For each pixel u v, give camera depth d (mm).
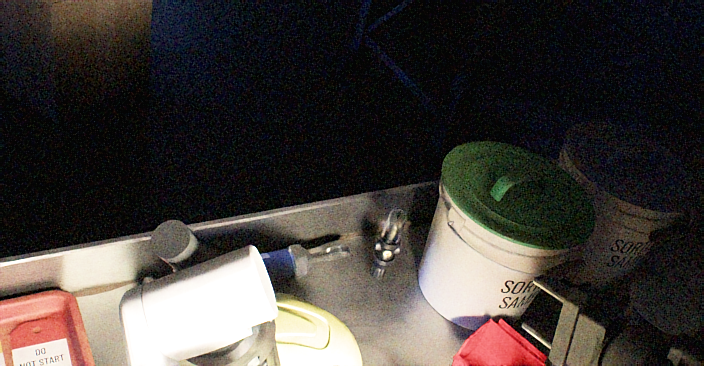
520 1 4917
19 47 2566
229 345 605
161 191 2516
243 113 3027
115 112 2822
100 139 2666
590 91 4016
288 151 2884
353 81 3325
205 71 3225
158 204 2460
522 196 1089
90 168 2525
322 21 3926
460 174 1099
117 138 2695
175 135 2794
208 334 556
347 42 3793
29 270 966
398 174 2936
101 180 2489
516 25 4547
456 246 1080
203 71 3221
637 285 1280
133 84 2961
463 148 1157
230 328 558
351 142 3043
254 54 3454
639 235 1210
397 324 1135
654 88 4261
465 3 4645
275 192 2659
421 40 4031
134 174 2554
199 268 564
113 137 2694
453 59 3931
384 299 1172
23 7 2444
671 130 3861
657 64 4580
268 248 1191
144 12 2797
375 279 1204
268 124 3005
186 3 3716
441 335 1138
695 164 3614
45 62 2524
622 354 806
